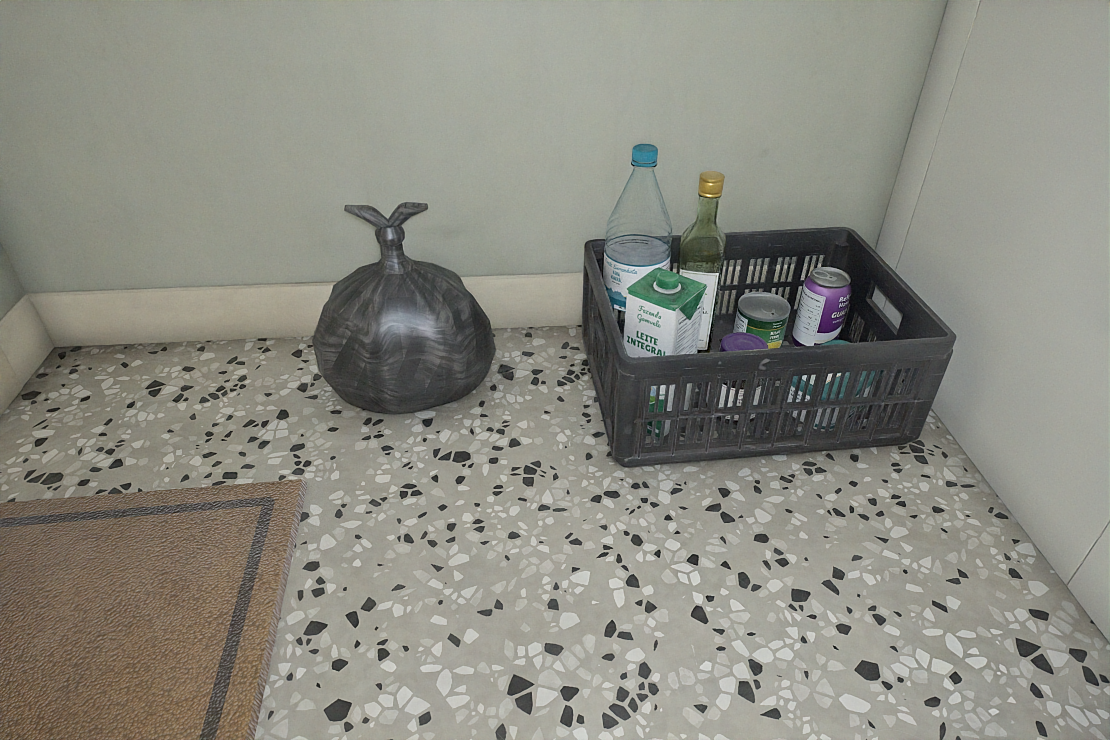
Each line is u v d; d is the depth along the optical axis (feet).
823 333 3.506
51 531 2.732
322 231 3.511
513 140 3.324
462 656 2.372
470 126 3.271
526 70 3.148
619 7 3.030
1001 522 2.827
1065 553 2.587
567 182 3.463
